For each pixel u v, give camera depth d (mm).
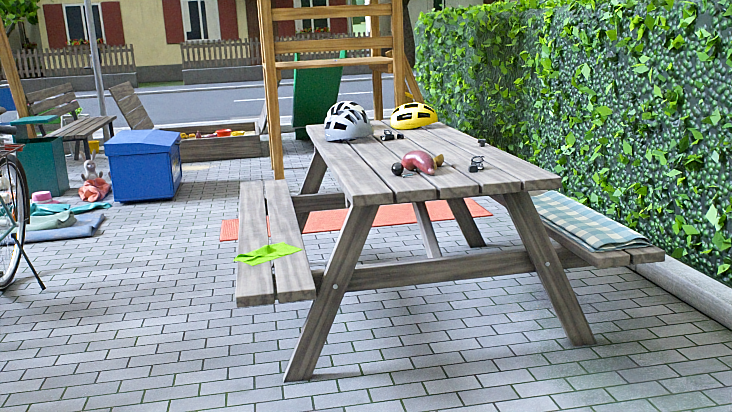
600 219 2714
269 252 2635
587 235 2559
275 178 5556
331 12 5354
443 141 3133
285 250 2655
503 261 2629
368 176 2468
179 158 6121
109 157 5350
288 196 3545
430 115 3533
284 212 3231
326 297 2502
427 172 2427
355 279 2547
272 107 5420
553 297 2656
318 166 3728
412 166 2489
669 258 3325
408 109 3539
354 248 2476
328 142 3272
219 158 7239
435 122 3766
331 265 2477
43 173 5832
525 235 2575
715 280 3025
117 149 5330
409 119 3524
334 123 3226
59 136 6110
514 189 2287
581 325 2705
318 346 2542
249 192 3680
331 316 2523
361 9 5386
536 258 2605
